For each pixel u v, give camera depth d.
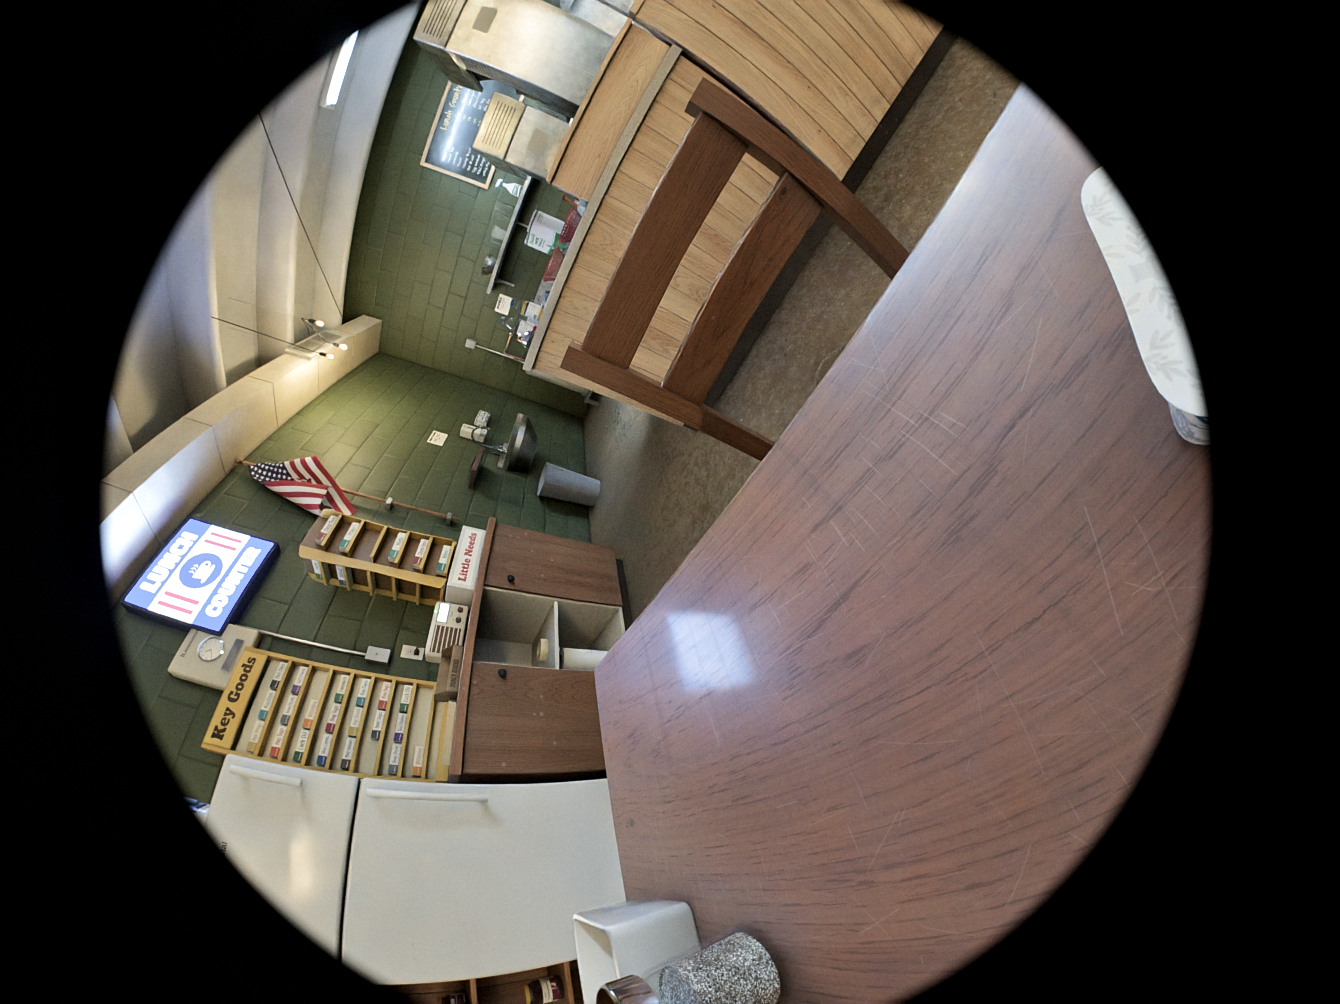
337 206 1.932
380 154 2.022
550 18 0.609
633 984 0.069
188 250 0.861
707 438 1.650
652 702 0.218
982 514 0.086
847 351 0.148
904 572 0.105
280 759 0.793
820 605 0.133
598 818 0.900
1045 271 0.072
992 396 0.088
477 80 0.853
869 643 0.109
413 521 2.068
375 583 1.451
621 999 0.062
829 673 0.119
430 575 1.502
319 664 1.120
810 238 1.193
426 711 1.292
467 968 0.441
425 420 2.861
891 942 0.059
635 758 0.216
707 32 0.643
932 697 0.085
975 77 0.565
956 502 0.094
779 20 0.616
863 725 0.101
